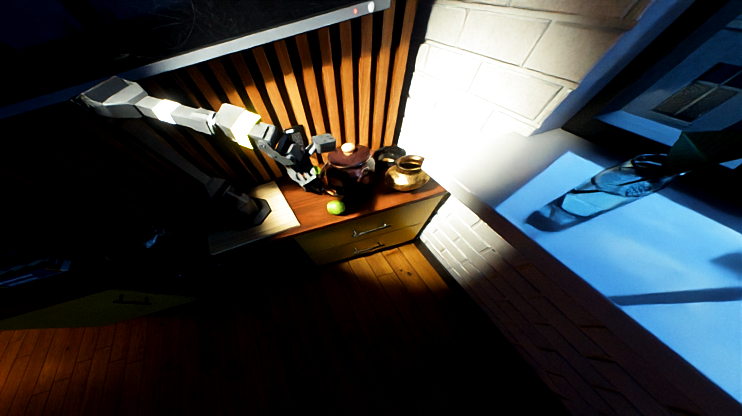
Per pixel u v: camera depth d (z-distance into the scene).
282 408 0.857
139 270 0.688
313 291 1.115
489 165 0.391
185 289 1.021
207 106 0.556
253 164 0.748
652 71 0.302
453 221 0.762
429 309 0.974
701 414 0.369
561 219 0.309
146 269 0.685
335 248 0.909
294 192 0.777
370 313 1.006
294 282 1.162
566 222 0.305
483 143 0.426
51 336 1.221
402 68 0.576
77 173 0.626
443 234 0.866
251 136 0.347
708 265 0.248
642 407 0.448
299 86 0.569
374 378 0.863
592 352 0.498
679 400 0.383
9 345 1.232
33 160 0.550
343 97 0.615
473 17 0.408
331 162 0.619
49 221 0.626
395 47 0.539
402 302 1.011
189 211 0.814
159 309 1.077
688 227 0.275
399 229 0.897
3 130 0.476
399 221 0.811
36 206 0.613
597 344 0.484
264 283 1.190
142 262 0.705
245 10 0.365
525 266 0.570
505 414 0.744
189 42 0.383
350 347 0.940
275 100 0.567
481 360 0.839
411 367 0.863
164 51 0.386
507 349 0.795
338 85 0.593
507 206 0.336
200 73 0.473
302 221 0.692
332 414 0.821
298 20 0.394
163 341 1.096
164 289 0.904
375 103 0.658
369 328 0.970
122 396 0.979
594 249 0.278
